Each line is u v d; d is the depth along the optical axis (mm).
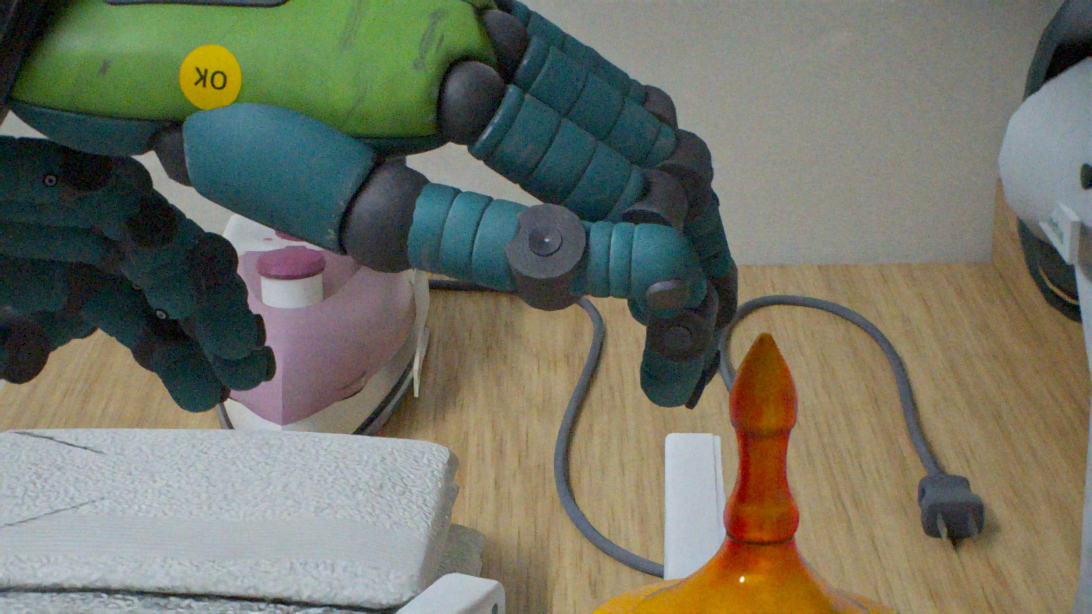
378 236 493
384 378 1176
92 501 903
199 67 495
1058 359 1226
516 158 497
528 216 490
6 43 499
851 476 1102
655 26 1373
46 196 557
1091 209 636
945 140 1394
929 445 1136
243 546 871
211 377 615
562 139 498
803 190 1407
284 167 493
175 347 616
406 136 495
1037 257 732
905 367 1239
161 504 901
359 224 494
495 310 1340
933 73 1380
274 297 1122
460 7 506
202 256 581
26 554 870
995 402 1188
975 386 1210
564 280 489
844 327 1300
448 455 974
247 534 879
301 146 492
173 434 972
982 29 1370
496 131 495
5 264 607
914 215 1412
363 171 494
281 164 493
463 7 506
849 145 1397
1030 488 1085
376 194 494
